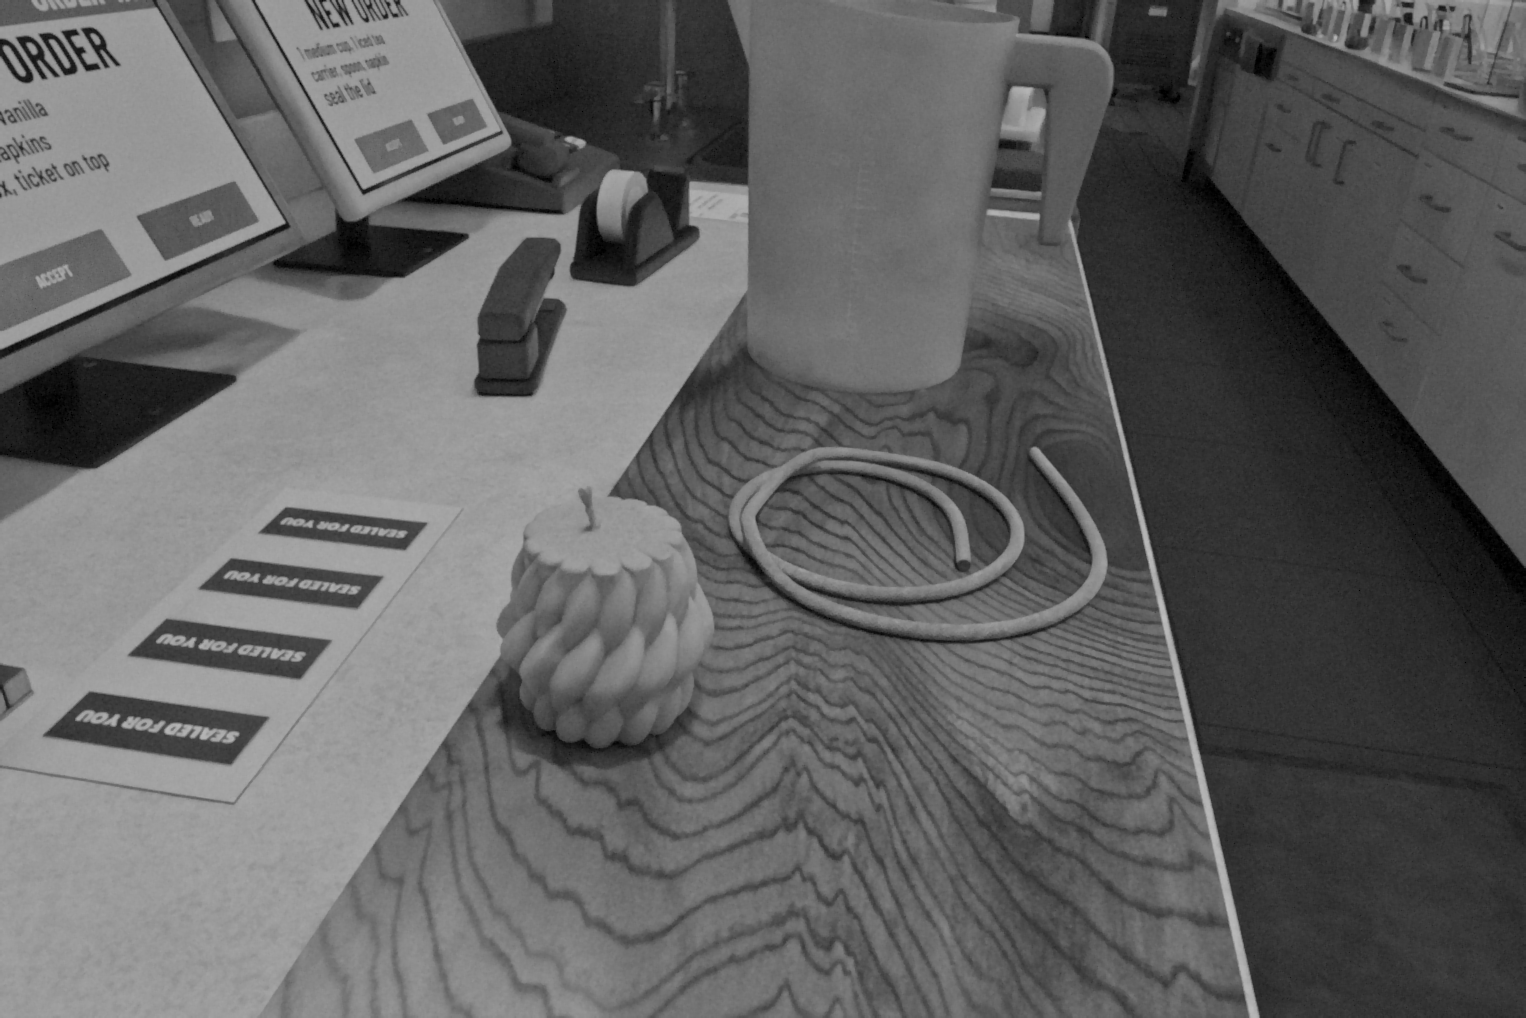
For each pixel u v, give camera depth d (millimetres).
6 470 535
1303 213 3855
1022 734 394
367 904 313
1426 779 1714
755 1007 290
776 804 357
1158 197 5419
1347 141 3409
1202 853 346
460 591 461
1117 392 3111
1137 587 485
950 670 425
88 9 562
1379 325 2956
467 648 427
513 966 298
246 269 618
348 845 336
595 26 1568
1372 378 3240
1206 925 321
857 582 478
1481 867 1543
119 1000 283
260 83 982
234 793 351
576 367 686
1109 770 379
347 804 351
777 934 312
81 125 536
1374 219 3180
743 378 677
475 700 396
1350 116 3485
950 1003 294
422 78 849
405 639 430
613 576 345
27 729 371
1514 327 2304
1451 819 1627
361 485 539
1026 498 555
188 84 614
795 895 325
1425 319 2754
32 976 288
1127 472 587
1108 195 5395
